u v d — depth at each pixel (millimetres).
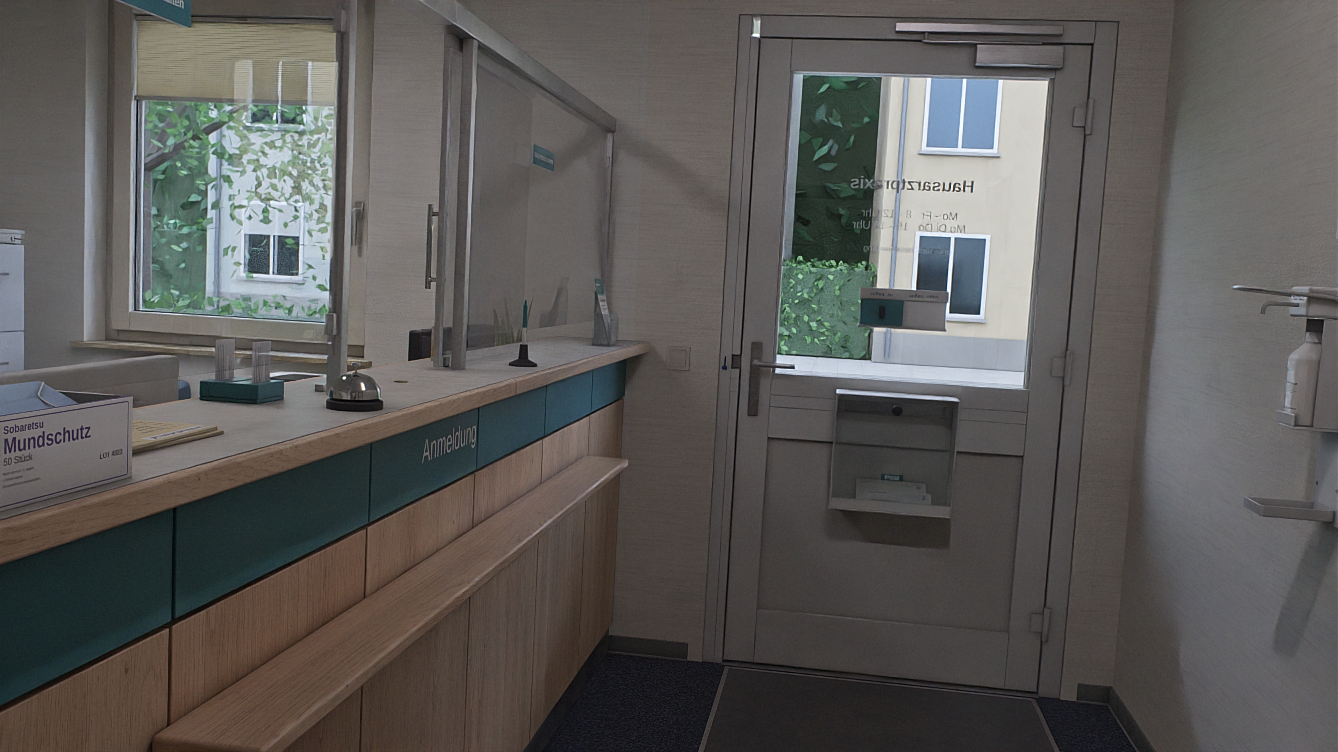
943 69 3639
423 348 2791
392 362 3997
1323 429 2116
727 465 3845
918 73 3652
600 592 3692
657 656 3917
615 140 3811
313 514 1593
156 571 1229
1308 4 2452
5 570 1002
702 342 3819
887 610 3823
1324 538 2195
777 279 3784
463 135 2386
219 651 1374
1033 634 3738
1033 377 3672
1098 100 3568
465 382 2165
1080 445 3660
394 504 1887
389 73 3914
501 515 2436
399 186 3941
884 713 3511
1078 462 3665
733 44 3724
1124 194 3573
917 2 3624
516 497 2628
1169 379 3294
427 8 2112
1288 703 2310
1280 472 2432
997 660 3763
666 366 3837
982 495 3743
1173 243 3347
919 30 3607
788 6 3687
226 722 1284
